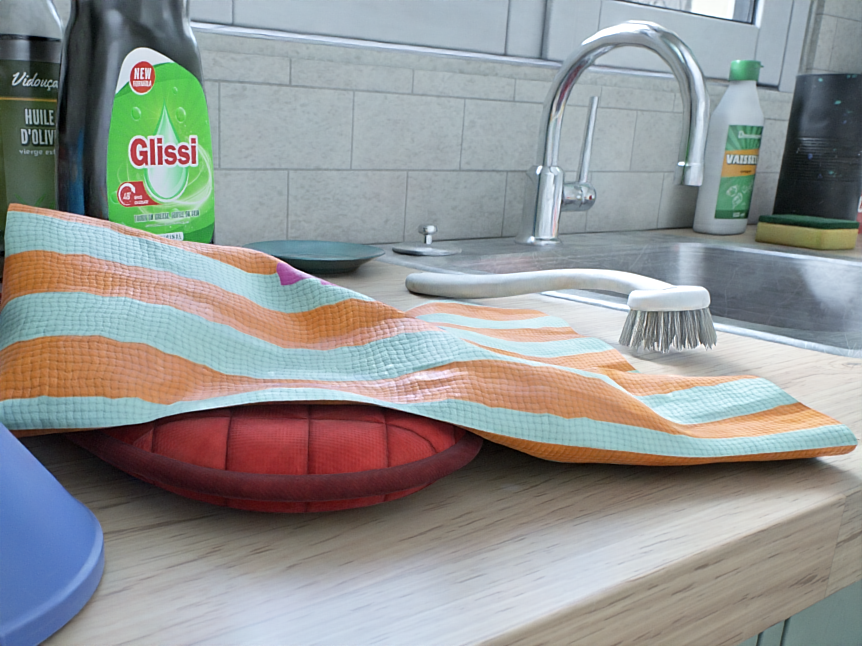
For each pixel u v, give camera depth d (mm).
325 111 869
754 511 288
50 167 622
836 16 1347
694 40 1193
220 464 259
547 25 1021
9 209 320
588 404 303
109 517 267
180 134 578
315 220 895
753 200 1346
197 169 596
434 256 856
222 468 259
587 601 229
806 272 968
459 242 970
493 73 997
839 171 1124
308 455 259
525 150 1040
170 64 560
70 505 230
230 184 830
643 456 302
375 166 921
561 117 943
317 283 340
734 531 273
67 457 314
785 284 987
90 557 220
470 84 966
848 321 938
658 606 249
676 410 346
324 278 720
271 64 822
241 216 845
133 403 275
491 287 596
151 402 278
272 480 253
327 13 861
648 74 1203
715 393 354
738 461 320
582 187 990
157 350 288
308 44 852
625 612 240
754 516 284
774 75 1320
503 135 1014
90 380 274
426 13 929
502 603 225
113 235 327
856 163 1124
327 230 907
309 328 332
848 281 935
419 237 981
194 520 267
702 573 259
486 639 209
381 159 923
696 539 266
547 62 1073
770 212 1382
